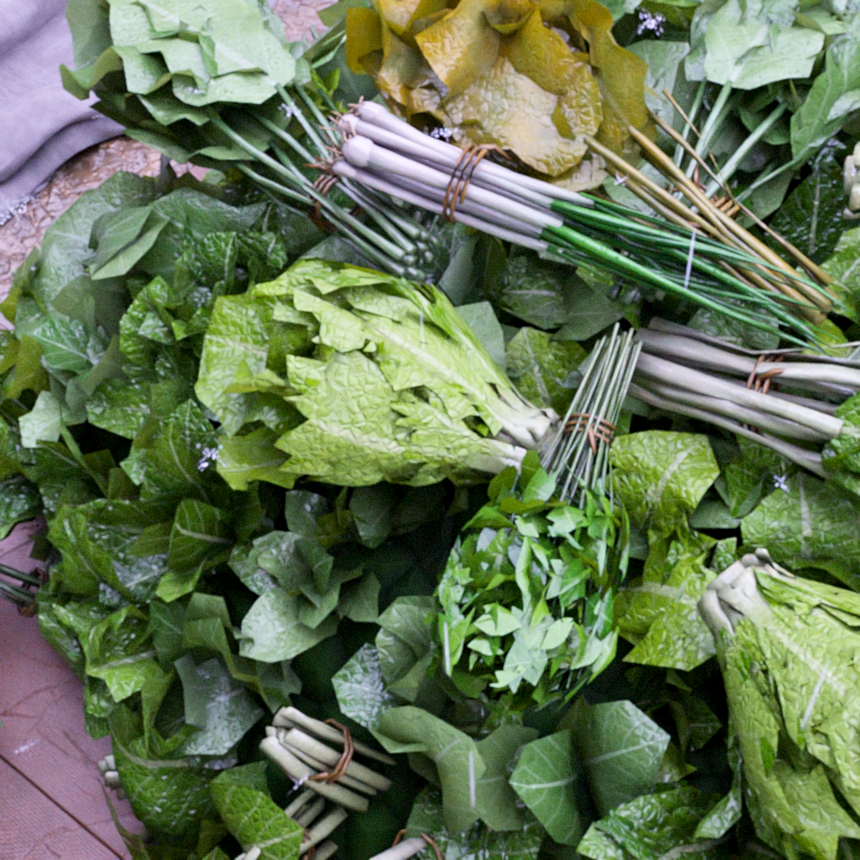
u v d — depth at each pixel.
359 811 1.082
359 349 0.978
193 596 1.077
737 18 1.158
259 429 1.084
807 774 0.861
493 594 0.940
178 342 1.158
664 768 1.007
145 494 1.122
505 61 1.067
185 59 1.130
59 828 1.265
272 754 1.024
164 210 1.194
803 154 1.139
